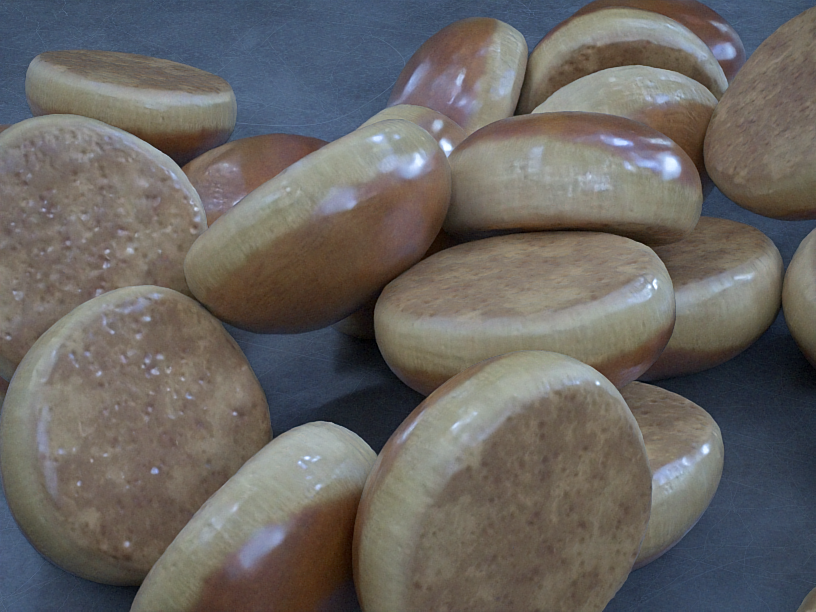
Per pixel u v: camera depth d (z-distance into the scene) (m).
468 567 0.534
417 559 0.523
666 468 0.610
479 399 0.528
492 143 0.680
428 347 0.616
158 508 0.627
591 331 0.605
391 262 0.647
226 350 0.653
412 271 0.659
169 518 0.628
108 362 0.626
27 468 0.608
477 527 0.531
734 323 0.703
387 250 0.640
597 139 0.670
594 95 0.765
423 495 0.520
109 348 0.628
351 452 0.565
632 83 0.767
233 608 0.533
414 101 0.814
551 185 0.664
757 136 0.743
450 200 0.689
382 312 0.635
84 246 0.668
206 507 0.540
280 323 0.651
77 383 0.619
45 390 0.613
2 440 0.618
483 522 0.532
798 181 0.716
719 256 0.719
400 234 0.641
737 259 0.714
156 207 0.677
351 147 0.633
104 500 0.616
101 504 0.616
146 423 0.630
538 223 0.671
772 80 0.756
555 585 0.557
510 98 0.806
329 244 0.627
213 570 0.532
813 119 0.719
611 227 0.671
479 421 0.524
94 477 0.616
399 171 0.636
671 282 0.639
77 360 0.620
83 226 0.668
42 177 0.662
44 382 0.614
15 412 0.614
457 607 0.536
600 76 0.771
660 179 0.672
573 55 0.811
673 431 0.632
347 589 0.560
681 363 0.706
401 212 0.637
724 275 0.703
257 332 0.664
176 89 0.867
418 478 0.521
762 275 0.713
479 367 0.541
